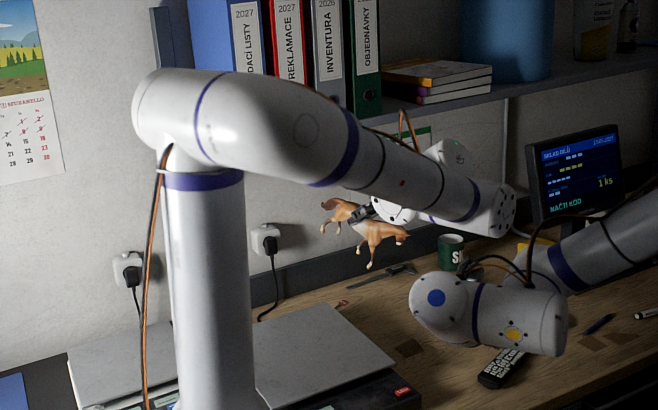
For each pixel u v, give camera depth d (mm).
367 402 1289
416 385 1392
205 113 718
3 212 1468
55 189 1503
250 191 1714
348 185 825
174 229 821
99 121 1503
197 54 1491
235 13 1244
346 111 772
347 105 1438
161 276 1673
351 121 759
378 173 823
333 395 1321
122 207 1581
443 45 1847
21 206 1481
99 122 1503
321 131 700
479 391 1353
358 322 1657
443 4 1810
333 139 720
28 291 1540
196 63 1514
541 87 1619
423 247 1973
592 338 1492
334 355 1406
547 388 1341
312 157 706
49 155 1475
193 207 798
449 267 1865
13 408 1396
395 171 850
